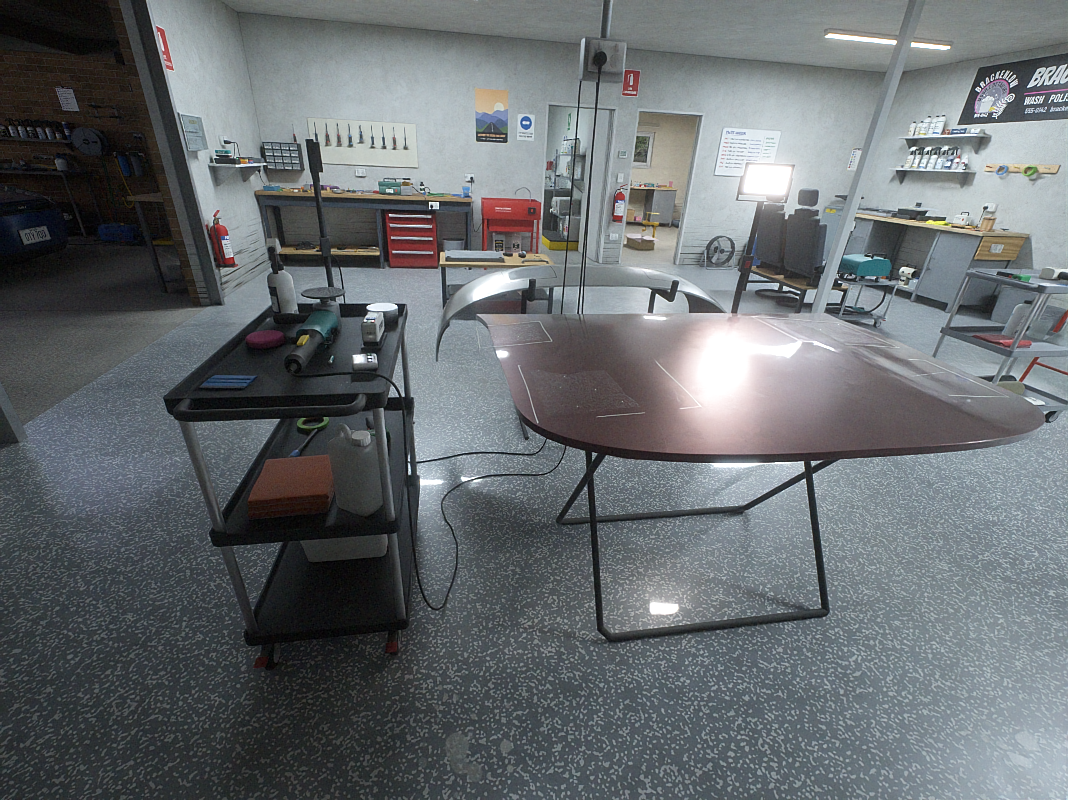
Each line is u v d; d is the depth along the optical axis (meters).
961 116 5.903
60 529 1.871
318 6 4.981
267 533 1.184
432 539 1.915
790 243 5.229
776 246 5.477
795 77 6.561
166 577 1.689
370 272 6.066
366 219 6.491
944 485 2.420
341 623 1.414
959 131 5.777
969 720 1.370
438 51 5.790
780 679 1.455
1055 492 2.410
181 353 3.476
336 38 5.578
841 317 4.752
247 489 1.367
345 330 1.510
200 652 1.447
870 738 1.314
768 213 5.488
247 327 1.416
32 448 2.343
